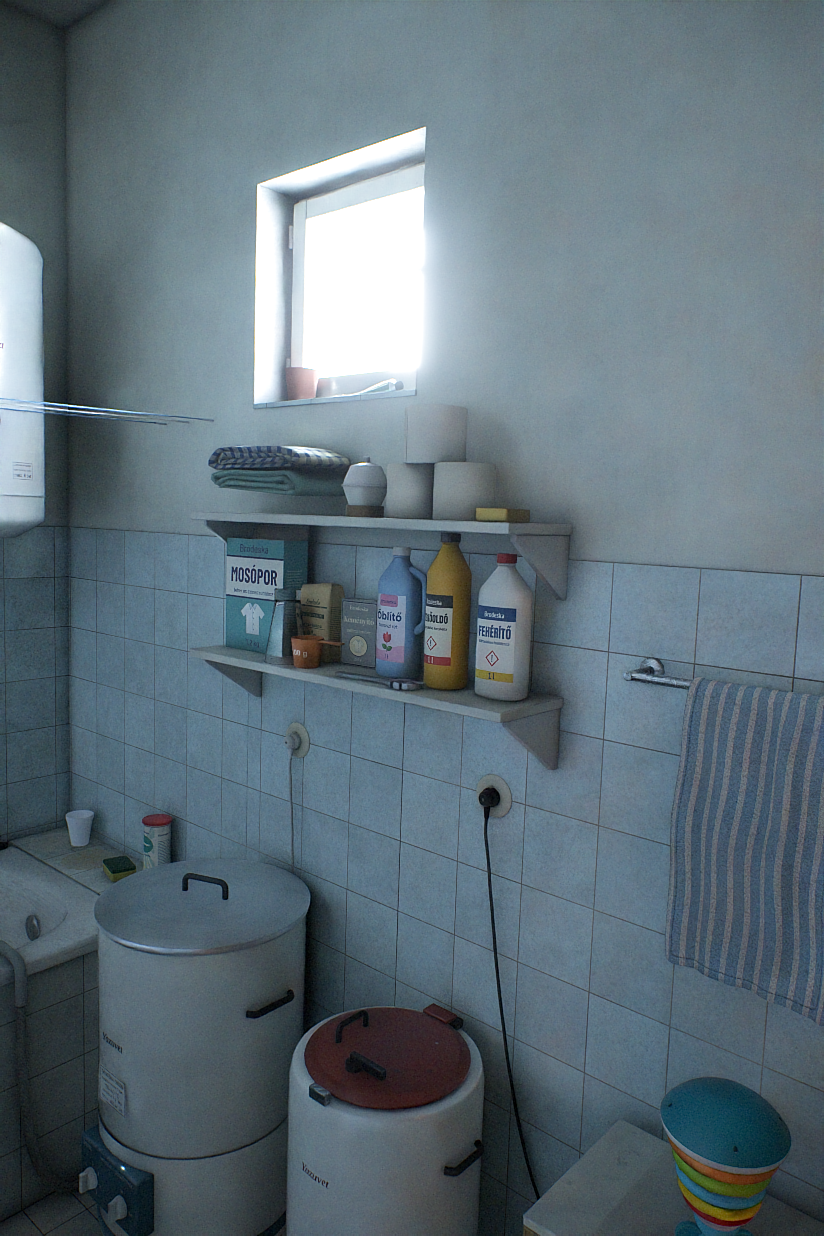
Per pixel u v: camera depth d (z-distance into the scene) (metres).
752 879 1.259
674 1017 1.450
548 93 1.513
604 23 1.438
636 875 1.481
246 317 2.070
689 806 1.313
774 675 1.313
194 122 2.157
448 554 1.567
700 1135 1.123
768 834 1.234
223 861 2.068
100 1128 1.818
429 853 1.782
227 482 1.858
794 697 1.211
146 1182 1.710
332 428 1.903
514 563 1.508
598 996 1.542
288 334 2.125
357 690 1.621
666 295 1.395
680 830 1.324
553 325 1.532
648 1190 1.334
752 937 1.264
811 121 1.241
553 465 1.547
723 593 1.357
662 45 1.376
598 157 1.458
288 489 1.755
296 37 1.908
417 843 1.802
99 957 1.788
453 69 1.640
